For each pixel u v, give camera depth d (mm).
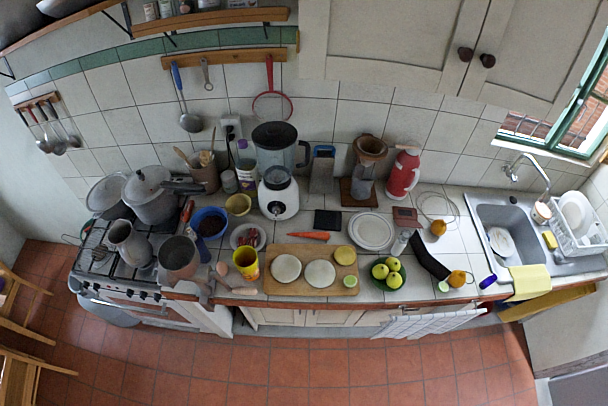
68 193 1323
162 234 1063
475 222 1058
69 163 1106
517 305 1361
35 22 400
